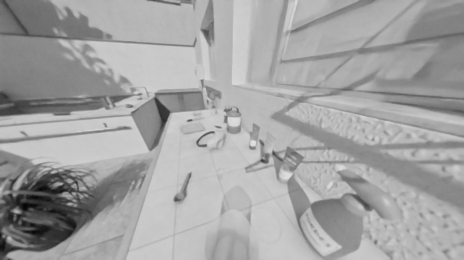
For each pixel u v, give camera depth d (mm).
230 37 811
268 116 561
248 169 470
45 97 2455
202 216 314
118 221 948
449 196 177
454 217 176
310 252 249
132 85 2905
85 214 998
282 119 477
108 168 1496
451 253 183
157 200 355
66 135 1361
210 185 402
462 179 166
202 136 709
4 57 2108
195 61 3055
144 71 2835
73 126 1337
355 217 183
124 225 923
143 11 3586
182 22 3983
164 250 253
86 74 2550
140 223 299
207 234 278
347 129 280
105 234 871
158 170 468
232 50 818
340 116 289
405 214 220
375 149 242
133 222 300
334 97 351
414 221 211
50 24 3191
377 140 237
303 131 395
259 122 646
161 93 2554
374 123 237
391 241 243
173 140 685
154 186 400
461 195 168
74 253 778
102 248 800
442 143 175
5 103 2224
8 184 1280
